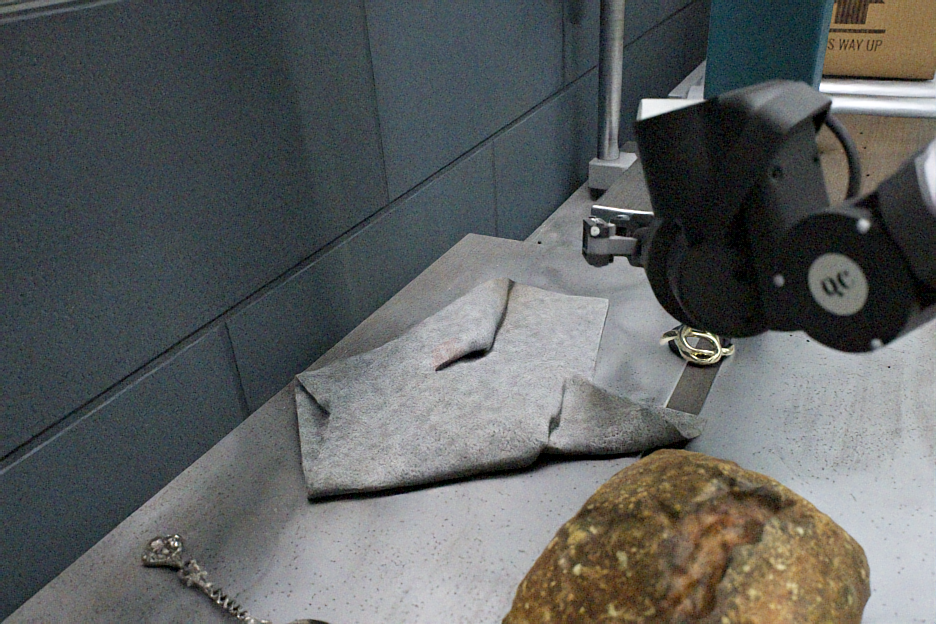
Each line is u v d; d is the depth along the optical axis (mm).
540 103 1017
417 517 496
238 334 591
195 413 566
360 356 635
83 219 457
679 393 594
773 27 574
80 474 488
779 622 330
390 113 716
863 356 619
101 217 468
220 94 532
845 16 1306
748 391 589
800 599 339
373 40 673
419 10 728
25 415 448
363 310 736
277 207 603
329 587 452
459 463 513
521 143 987
